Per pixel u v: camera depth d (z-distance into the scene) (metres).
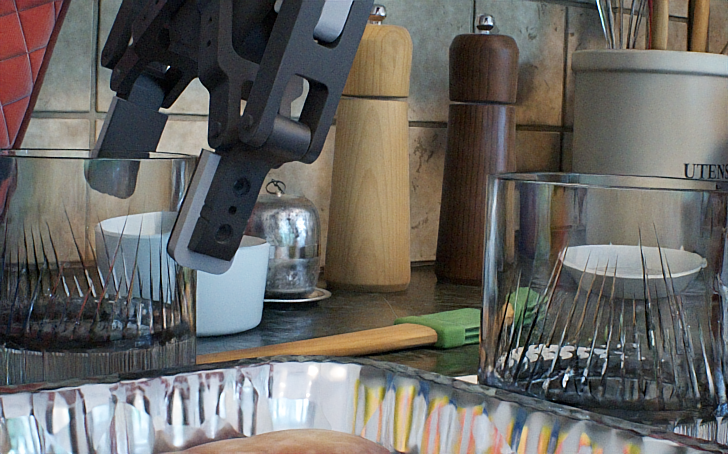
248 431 0.303
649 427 0.253
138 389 0.285
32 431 0.264
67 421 0.271
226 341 0.576
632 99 0.819
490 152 0.795
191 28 0.419
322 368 0.314
